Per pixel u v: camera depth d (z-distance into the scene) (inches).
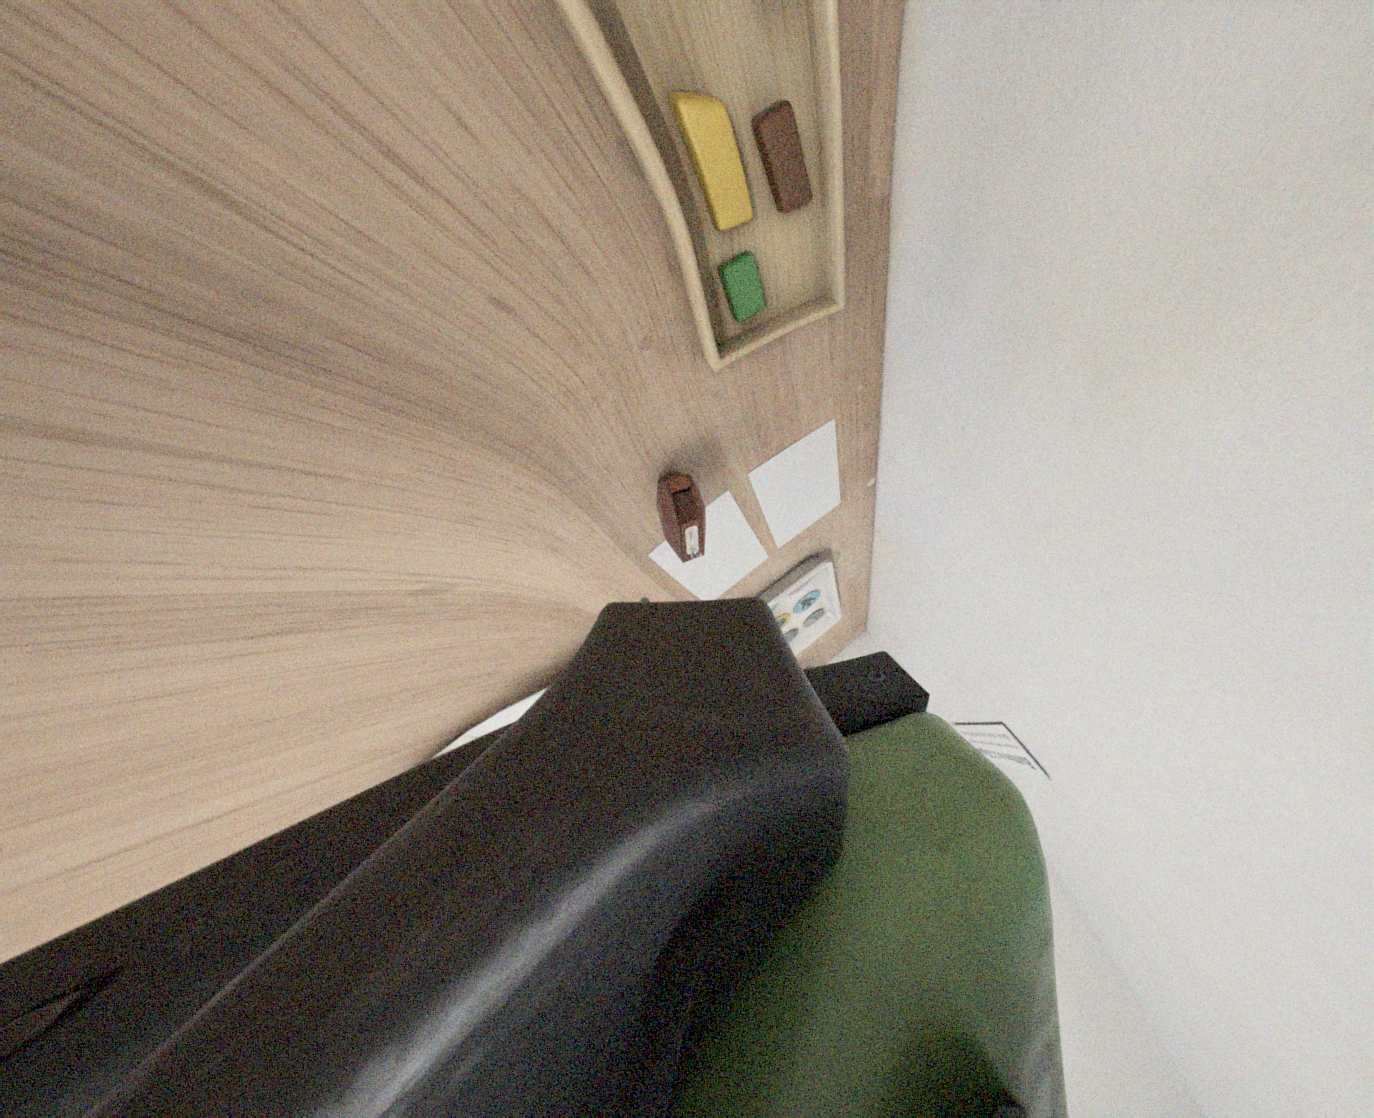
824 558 21.98
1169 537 6.36
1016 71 5.02
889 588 28.82
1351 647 5.53
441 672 8.16
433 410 5.09
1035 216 5.58
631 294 5.60
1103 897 22.82
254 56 3.80
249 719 7.06
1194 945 15.37
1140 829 13.52
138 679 6.12
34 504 4.86
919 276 9.61
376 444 5.14
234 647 6.23
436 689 8.43
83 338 4.31
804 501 16.17
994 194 5.97
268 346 4.49
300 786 8.50
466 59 3.99
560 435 6.18
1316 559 5.11
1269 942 11.28
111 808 7.18
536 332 5.03
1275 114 3.90
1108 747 12.12
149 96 3.81
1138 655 8.58
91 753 6.54
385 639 7.04
